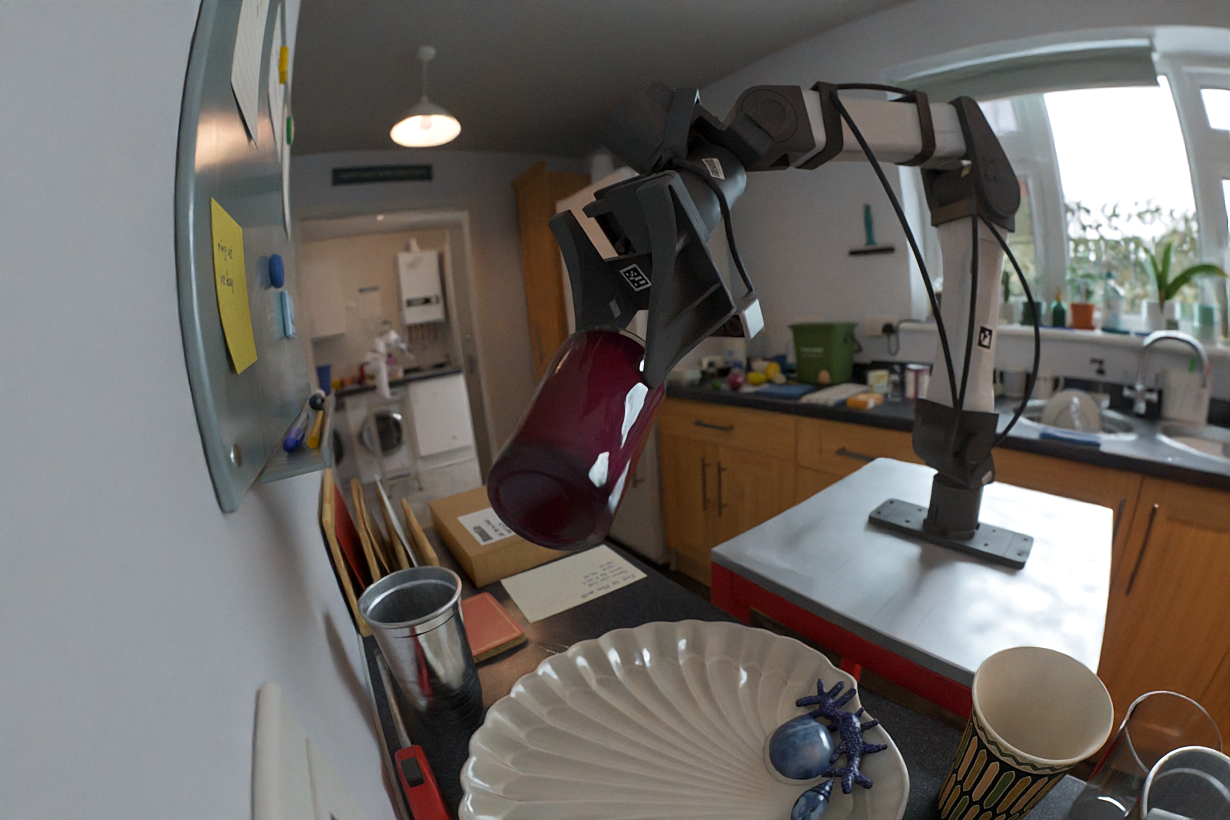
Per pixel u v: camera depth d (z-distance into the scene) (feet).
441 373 13.228
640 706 1.005
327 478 1.725
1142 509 1.682
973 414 1.126
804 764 0.716
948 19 2.935
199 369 0.379
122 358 0.223
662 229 0.800
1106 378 2.806
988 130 0.898
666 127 0.966
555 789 0.778
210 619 0.294
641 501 6.806
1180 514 1.398
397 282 13.588
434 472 13.299
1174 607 1.374
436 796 0.703
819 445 4.200
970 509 1.232
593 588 1.644
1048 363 3.371
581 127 7.762
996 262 1.057
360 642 1.330
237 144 0.536
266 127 0.843
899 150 1.003
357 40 3.733
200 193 0.364
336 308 11.979
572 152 9.090
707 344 6.808
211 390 0.396
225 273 0.490
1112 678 1.766
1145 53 1.278
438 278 13.699
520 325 9.440
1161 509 1.542
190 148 0.319
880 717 0.854
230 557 0.404
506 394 9.491
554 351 8.540
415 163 7.585
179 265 0.345
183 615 0.244
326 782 0.330
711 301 0.950
